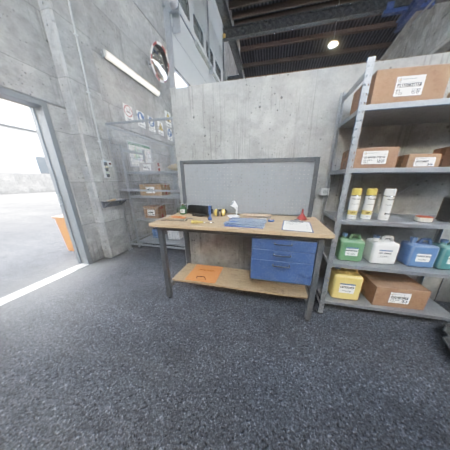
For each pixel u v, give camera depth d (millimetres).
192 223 1497
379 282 1505
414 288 1421
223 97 1632
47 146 2042
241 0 7797
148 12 3295
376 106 1072
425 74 1012
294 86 1486
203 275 1879
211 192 1894
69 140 2175
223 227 1371
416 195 1528
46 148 2054
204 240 2159
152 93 3550
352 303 1521
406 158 1217
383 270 1362
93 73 2250
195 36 4987
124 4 2790
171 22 3874
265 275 1460
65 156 2145
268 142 1663
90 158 2287
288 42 9873
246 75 12729
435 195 1497
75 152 2250
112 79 2678
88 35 2161
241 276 1877
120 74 2807
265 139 1660
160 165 2854
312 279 1371
